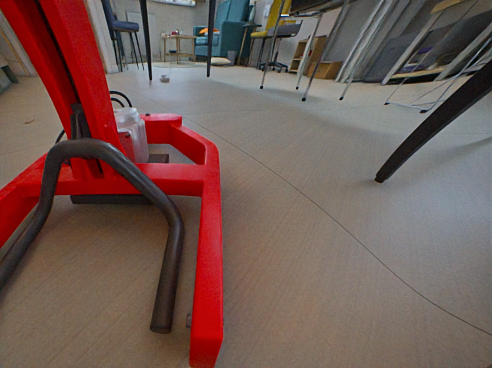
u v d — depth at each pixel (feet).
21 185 1.068
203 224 0.816
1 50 6.736
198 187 1.049
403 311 0.876
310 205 1.387
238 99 3.769
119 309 0.887
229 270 1.022
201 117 2.690
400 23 7.155
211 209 0.875
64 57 0.595
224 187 1.478
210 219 0.835
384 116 3.545
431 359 0.741
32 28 0.575
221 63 10.776
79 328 0.827
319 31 8.877
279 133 2.385
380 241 1.190
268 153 1.922
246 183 1.525
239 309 0.896
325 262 1.065
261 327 0.846
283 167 1.739
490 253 1.132
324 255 1.096
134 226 1.209
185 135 1.498
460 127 2.770
